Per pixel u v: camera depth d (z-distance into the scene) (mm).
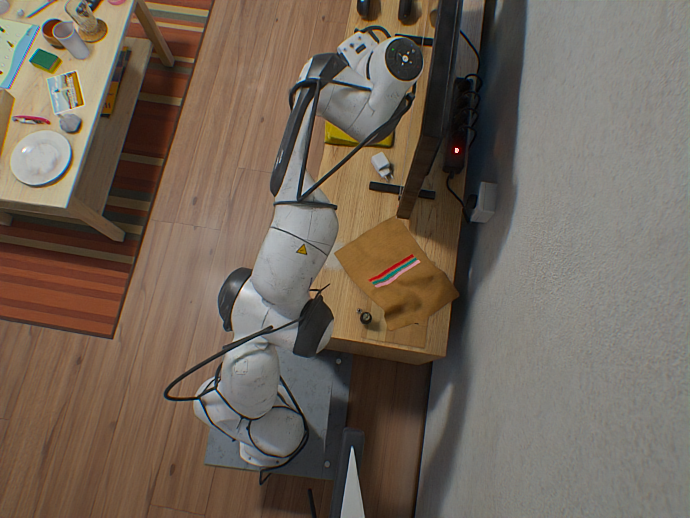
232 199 1898
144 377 1711
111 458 1638
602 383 551
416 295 1242
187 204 1894
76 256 1836
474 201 1201
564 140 791
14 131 1513
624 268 544
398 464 1621
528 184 942
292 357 1402
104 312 1775
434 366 1637
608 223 598
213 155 1953
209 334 1751
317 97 735
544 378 714
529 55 1088
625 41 633
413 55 753
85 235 1859
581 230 671
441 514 1201
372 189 1331
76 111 1531
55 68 1572
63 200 1446
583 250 655
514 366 851
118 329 1760
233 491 1604
